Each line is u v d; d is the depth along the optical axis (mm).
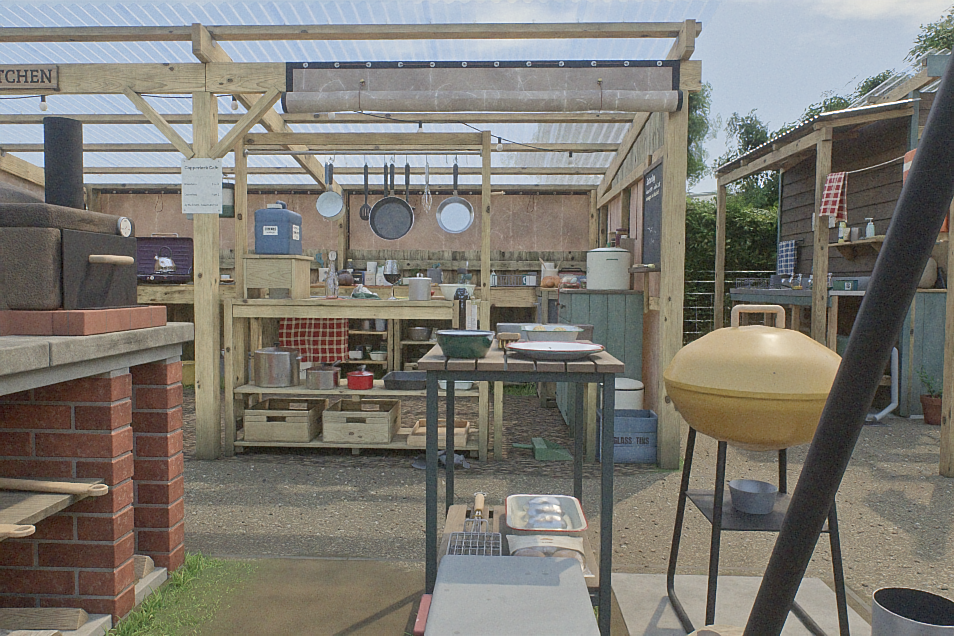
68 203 1771
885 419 4724
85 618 1751
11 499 1602
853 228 5219
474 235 6412
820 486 296
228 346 3553
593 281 4107
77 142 1786
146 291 5857
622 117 4465
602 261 4062
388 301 3501
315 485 3085
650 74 3307
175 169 5800
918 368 4859
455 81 3348
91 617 1781
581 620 1160
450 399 2087
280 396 5451
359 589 2045
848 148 5557
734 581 2113
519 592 1263
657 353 3936
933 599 1427
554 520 1817
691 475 3295
